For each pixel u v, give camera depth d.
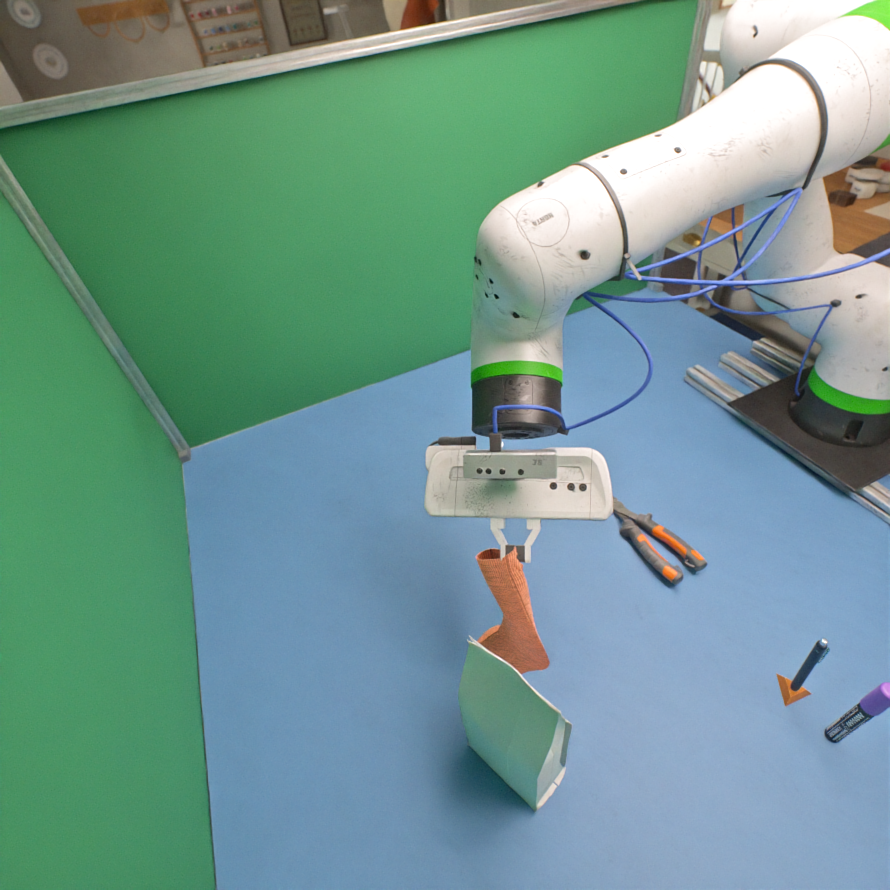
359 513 0.908
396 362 1.175
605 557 0.789
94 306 0.836
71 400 0.667
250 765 0.635
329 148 0.854
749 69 0.456
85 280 0.825
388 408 1.113
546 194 0.415
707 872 0.516
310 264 0.958
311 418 1.119
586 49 0.927
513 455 0.481
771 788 0.559
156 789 0.515
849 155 0.454
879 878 0.499
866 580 0.715
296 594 0.804
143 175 0.774
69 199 0.755
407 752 0.626
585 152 1.050
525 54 0.891
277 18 3.730
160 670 0.620
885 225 1.433
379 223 0.965
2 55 3.167
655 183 0.415
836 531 0.776
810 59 0.421
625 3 0.889
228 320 0.959
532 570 0.787
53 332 0.693
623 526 0.806
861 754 0.572
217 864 0.567
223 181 0.821
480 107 0.913
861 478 0.796
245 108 0.775
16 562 0.440
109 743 0.469
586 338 1.220
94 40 3.429
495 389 0.530
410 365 1.196
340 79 0.802
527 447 0.979
